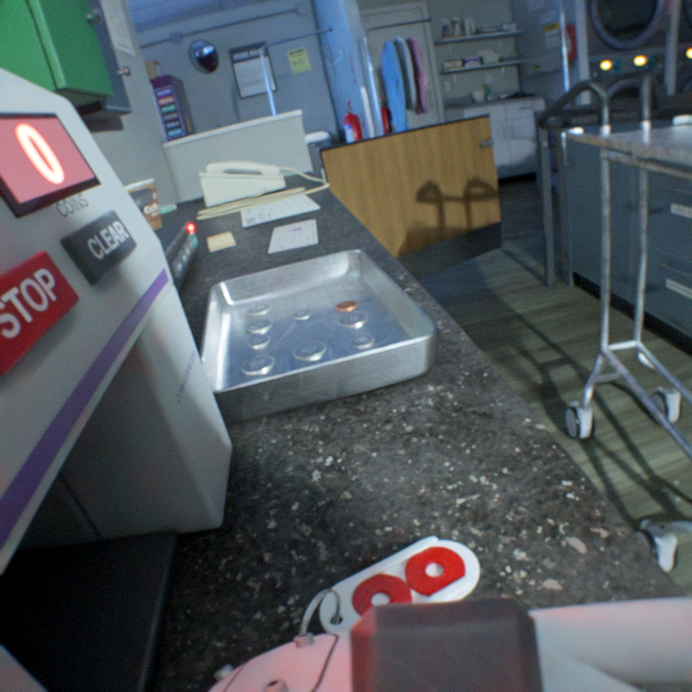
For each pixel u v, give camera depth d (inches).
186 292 22.73
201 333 17.65
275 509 8.96
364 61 151.10
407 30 187.78
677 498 45.59
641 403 60.46
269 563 7.81
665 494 46.56
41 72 28.81
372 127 160.79
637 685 4.84
